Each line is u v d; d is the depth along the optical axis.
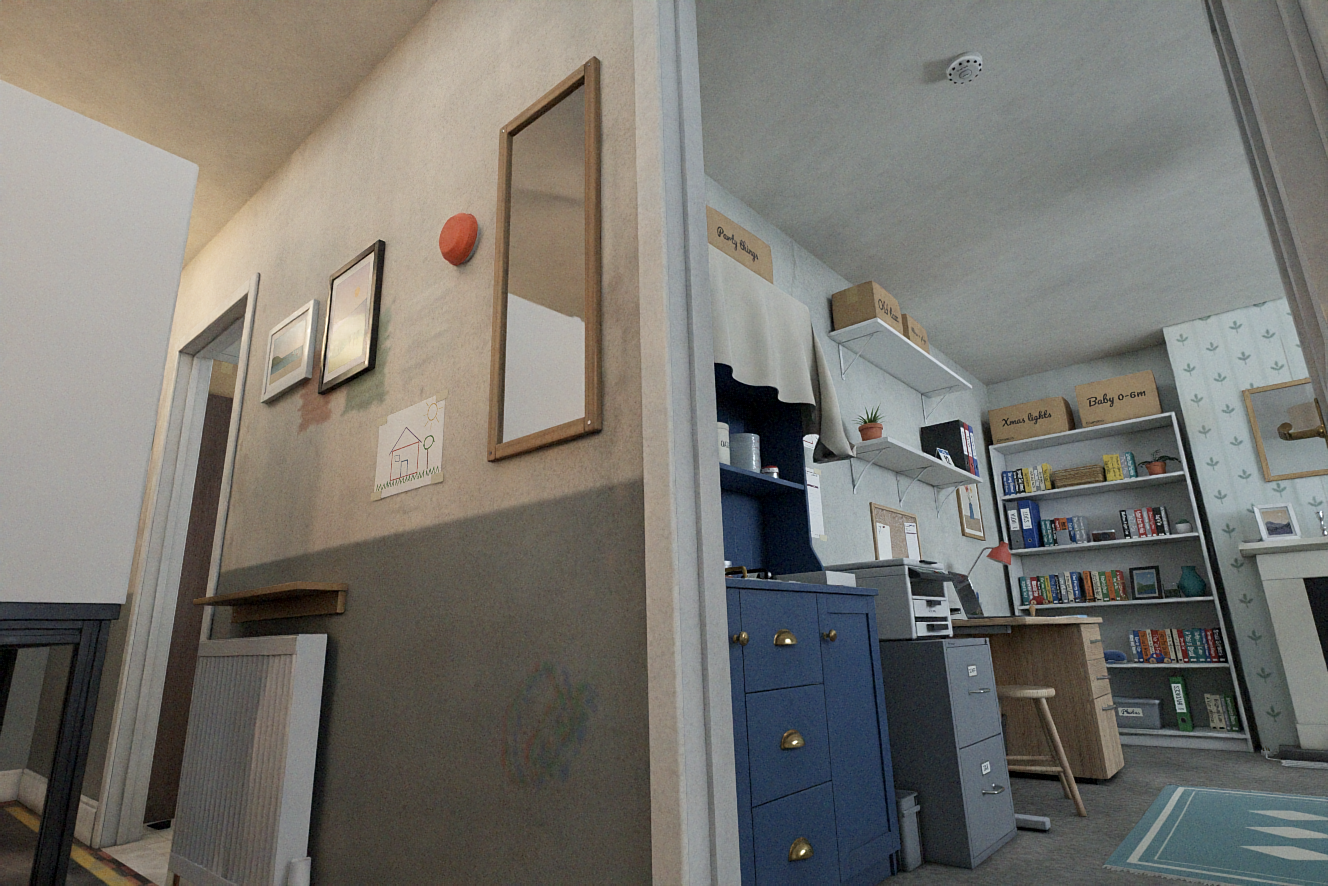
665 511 1.096
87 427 1.464
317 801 1.660
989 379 5.319
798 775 1.771
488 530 1.415
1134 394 4.529
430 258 1.789
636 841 1.035
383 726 1.534
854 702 2.075
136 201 1.615
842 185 2.960
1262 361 4.120
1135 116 2.612
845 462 3.313
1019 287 3.896
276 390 2.269
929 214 3.186
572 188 1.428
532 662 1.256
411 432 1.687
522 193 1.547
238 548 2.287
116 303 1.546
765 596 1.817
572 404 1.302
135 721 2.802
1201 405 4.272
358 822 1.529
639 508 1.154
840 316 3.454
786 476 2.575
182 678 3.228
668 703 1.025
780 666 1.806
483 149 1.713
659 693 1.039
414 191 1.921
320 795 1.656
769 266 2.592
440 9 2.028
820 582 2.079
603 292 1.316
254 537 2.215
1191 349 4.357
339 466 1.912
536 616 1.272
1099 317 4.308
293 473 2.107
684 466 1.139
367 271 1.984
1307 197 0.763
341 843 1.558
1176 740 4.081
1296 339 4.038
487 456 1.433
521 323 1.458
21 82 2.298
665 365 1.155
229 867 1.673
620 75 1.405
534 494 1.340
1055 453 5.013
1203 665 4.053
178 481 3.072
